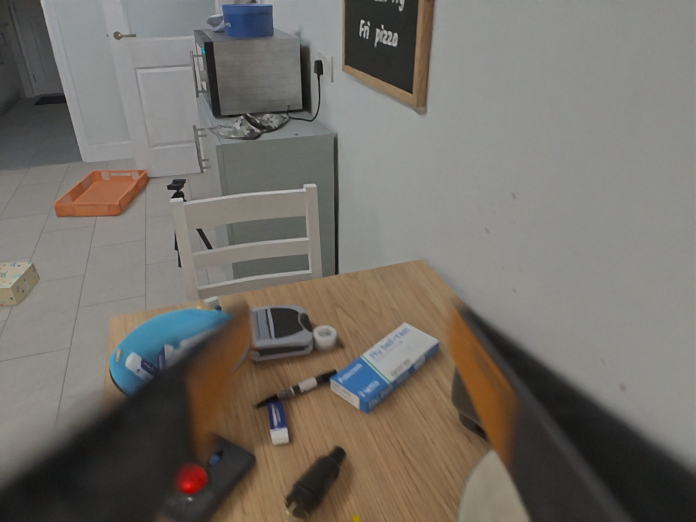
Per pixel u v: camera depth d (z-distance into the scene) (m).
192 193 3.383
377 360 0.813
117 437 0.085
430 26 0.989
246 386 0.790
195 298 1.309
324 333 0.890
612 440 0.085
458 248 1.048
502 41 0.795
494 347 0.124
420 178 1.159
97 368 1.876
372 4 1.201
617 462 0.075
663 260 0.586
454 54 0.933
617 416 0.089
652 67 0.554
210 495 0.595
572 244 0.727
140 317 0.944
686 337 0.573
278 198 1.287
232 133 1.614
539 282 0.814
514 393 0.102
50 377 1.828
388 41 1.153
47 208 3.151
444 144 1.028
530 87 0.753
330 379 0.794
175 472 0.095
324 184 1.747
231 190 1.635
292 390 0.766
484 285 0.976
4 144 4.350
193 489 0.592
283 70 1.805
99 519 0.066
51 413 1.677
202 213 1.242
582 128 0.670
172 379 0.107
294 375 0.814
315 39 1.741
